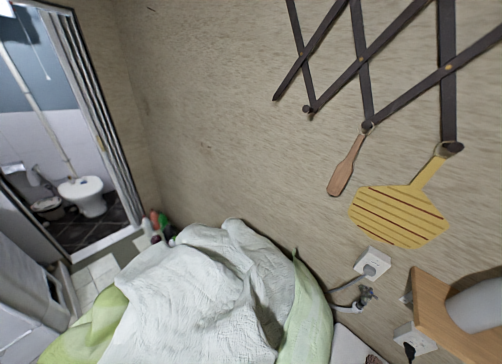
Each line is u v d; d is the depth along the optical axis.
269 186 0.818
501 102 0.330
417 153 0.436
